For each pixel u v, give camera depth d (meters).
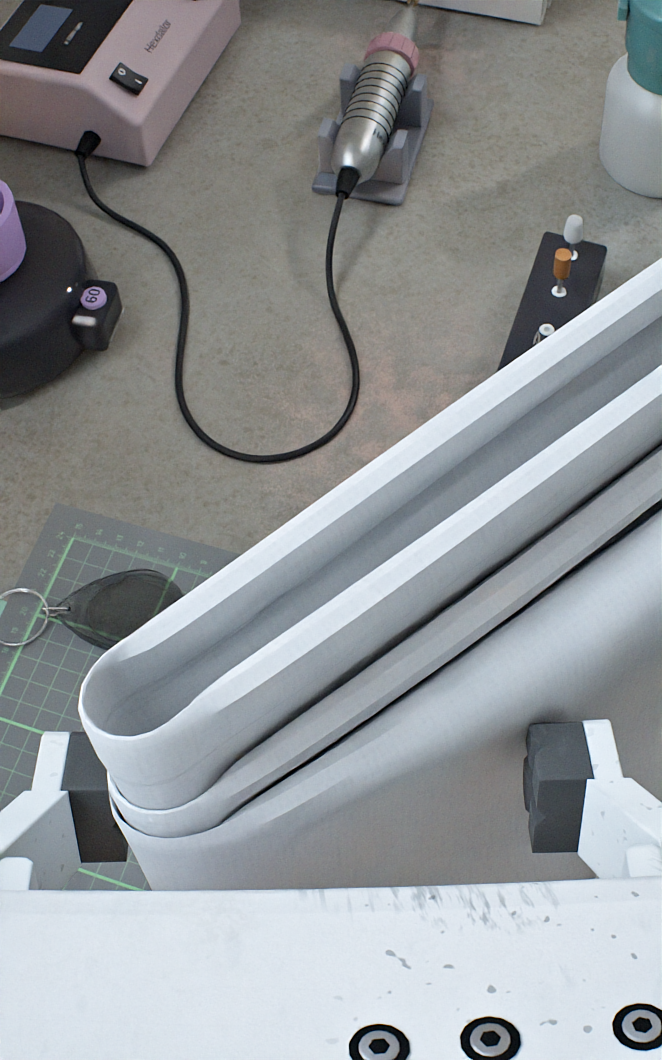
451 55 0.827
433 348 0.721
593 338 0.266
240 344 0.727
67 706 0.631
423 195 0.772
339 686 0.255
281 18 0.849
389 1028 0.200
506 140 0.791
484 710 0.258
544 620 0.265
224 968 0.210
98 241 0.765
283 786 0.246
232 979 0.208
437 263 0.748
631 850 0.237
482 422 0.258
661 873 0.233
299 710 0.250
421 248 0.754
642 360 0.283
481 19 0.843
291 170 0.785
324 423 0.702
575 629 0.265
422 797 0.265
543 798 0.256
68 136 0.783
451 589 0.258
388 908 0.219
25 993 0.206
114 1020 0.202
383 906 0.219
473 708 0.257
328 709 0.247
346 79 0.775
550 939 0.213
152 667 0.238
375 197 0.767
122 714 0.243
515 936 0.214
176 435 0.702
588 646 0.266
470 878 0.303
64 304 0.694
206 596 0.240
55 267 0.700
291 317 0.734
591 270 0.709
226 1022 0.202
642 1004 0.202
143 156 0.778
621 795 0.249
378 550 0.261
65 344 0.706
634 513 0.274
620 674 0.276
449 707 0.255
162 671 0.240
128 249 0.762
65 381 0.721
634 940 0.212
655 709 0.308
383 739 0.251
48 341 0.696
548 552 0.265
